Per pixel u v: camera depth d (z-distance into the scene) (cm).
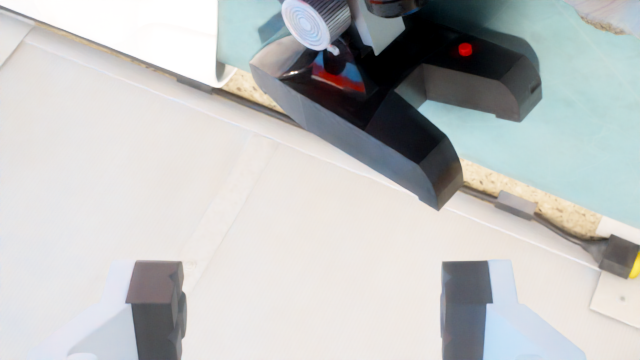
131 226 154.5
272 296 150.3
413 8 45.8
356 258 154.9
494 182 158.7
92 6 60.2
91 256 151.2
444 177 47.4
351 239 156.6
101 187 157.7
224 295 149.7
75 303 146.9
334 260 154.4
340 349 146.8
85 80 168.3
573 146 54.8
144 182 158.8
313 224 157.4
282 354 145.6
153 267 26.2
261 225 156.5
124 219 155.0
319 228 157.1
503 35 51.9
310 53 50.8
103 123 164.0
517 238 159.3
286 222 157.2
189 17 58.3
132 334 25.5
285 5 47.8
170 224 155.2
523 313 24.5
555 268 157.0
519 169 57.3
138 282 25.7
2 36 171.0
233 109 167.3
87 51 171.1
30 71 168.3
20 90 166.1
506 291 25.2
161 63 61.6
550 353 23.3
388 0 45.7
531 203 158.3
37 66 169.0
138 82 168.5
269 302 149.8
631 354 150.2
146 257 151.9
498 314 24.5
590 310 153.6
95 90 167.4
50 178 157.8
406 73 50.1
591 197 56.7
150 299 25.3
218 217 156.5
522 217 159.5
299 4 47.1
